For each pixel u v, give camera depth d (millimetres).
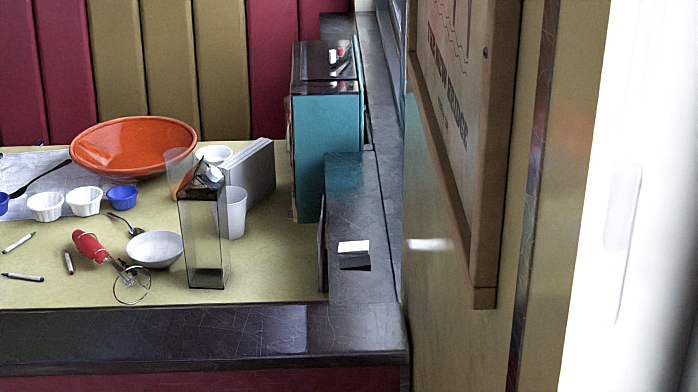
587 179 372
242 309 1183
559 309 421
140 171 2024
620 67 348
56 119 2707
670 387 430
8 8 2587
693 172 372
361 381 1133
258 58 2668
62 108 2696
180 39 2639
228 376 1120
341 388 1137
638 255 391
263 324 1155
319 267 1712
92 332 1142
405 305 1208
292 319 1164
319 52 1886
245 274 1787
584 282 397
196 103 2715
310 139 1762
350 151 1778
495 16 482
